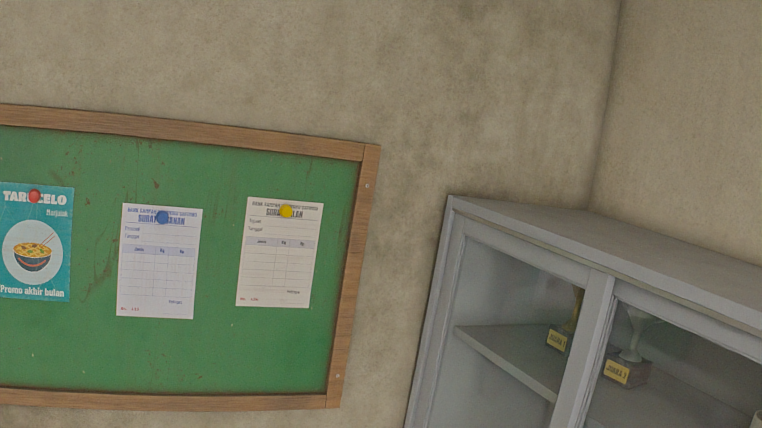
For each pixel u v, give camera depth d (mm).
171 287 1085
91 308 1022
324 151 1150
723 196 1149
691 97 1230
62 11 894
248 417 1228
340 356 1264
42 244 957
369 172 1201
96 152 971
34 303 969
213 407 1161
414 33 1200
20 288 951
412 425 1368
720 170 1158
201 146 1055
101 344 1044
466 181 1333
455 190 1325
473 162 1330
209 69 1041
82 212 981
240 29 1048
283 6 1072
